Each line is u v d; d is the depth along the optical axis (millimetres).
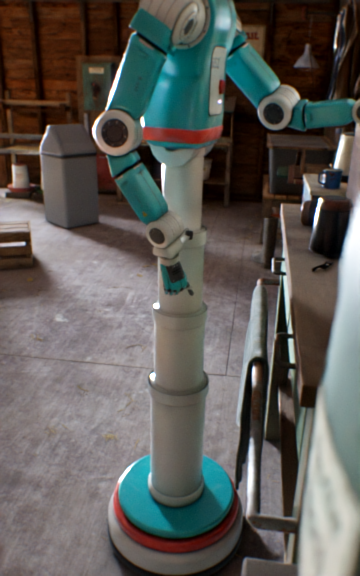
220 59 1053
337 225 1131
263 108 1195
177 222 1030
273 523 791
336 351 266
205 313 1261
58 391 2214
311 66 4269
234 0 4835
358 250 235
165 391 1308
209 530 1389
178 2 860
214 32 967
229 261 3844
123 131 942
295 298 945
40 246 4063
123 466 1798
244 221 4931
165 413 1328
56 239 4245
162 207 1017
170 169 1119
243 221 4931
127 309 3009
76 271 3568
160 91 1021
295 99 1195
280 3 4947
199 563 1368
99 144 956
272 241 3621
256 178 5707
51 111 5655
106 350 2555
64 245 4102
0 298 3104
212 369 2413
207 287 3356
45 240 4212
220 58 1050
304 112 1170
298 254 1184
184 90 1004
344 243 1153
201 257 1206
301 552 317
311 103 1168
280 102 1167
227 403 2163
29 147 5665
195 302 1236
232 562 1450
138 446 1897
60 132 4331
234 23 1061
